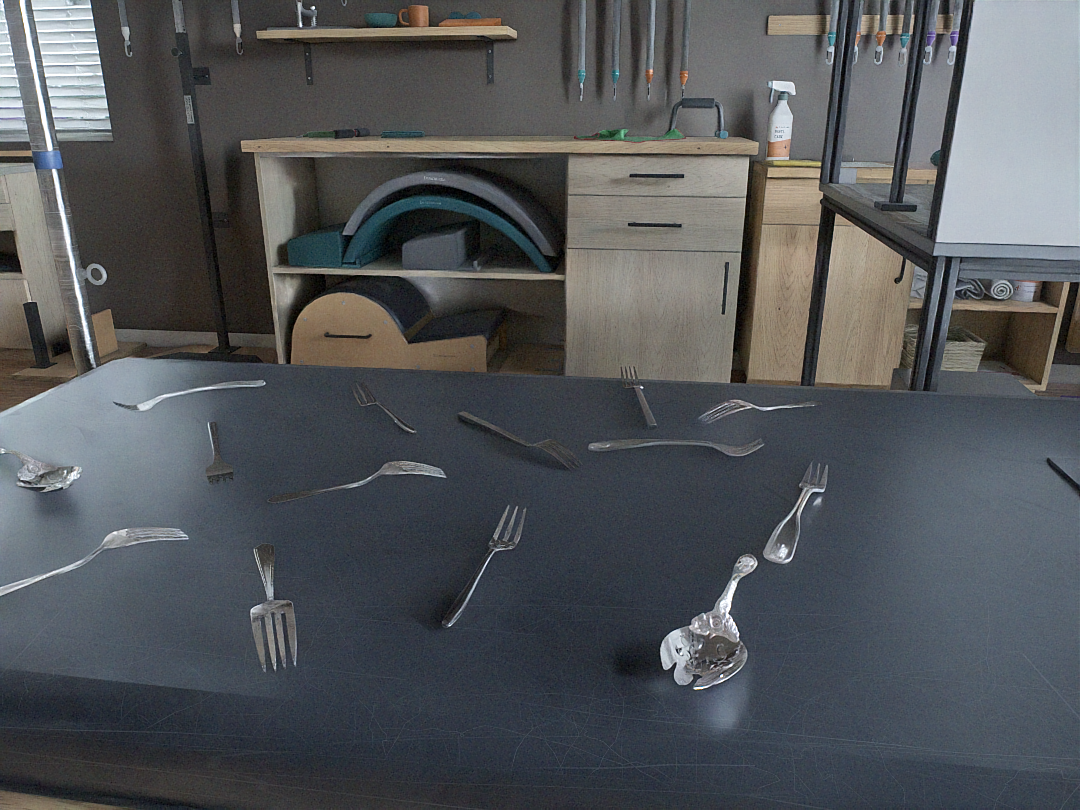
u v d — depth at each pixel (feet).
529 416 2.869
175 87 10.089
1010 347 9.531
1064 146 3.294
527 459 2.516
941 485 2.336
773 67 9.072
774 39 8.971
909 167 8.202
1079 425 2.781
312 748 1.406
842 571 1.900
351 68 9.715
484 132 9.763
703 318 8.550
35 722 1.476
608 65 9.307
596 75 9.362
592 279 8.570
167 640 1.652
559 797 1.348
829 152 6.266
